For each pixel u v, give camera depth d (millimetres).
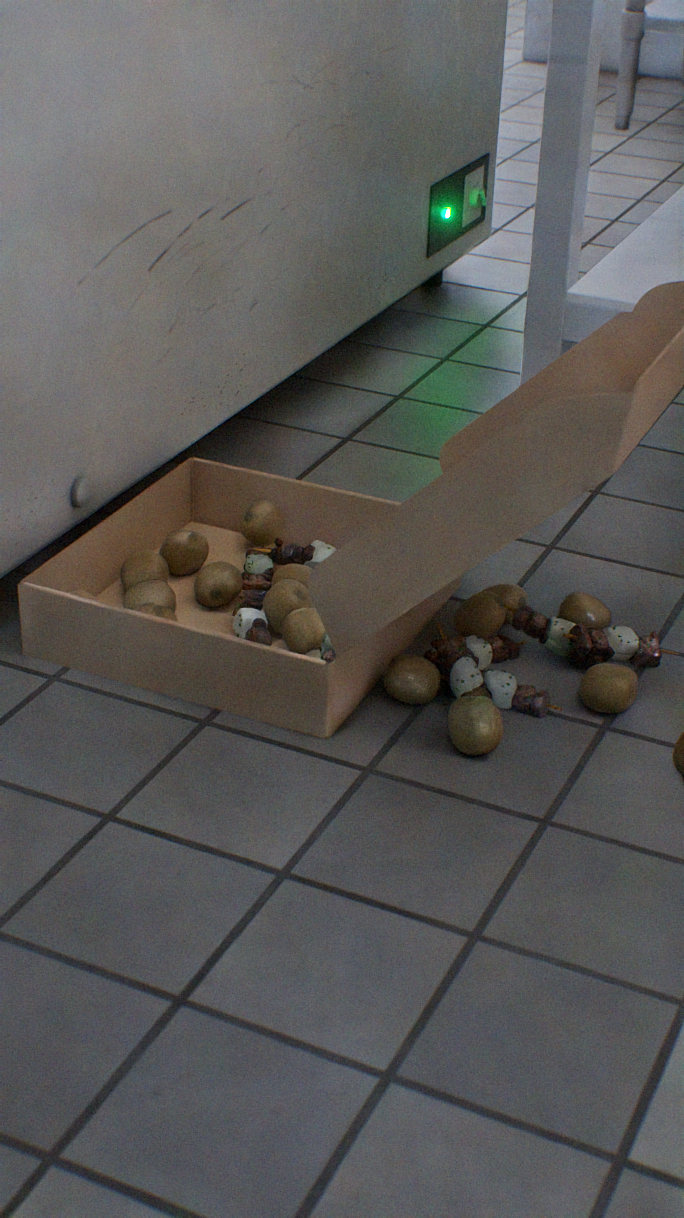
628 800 1343
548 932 1196
